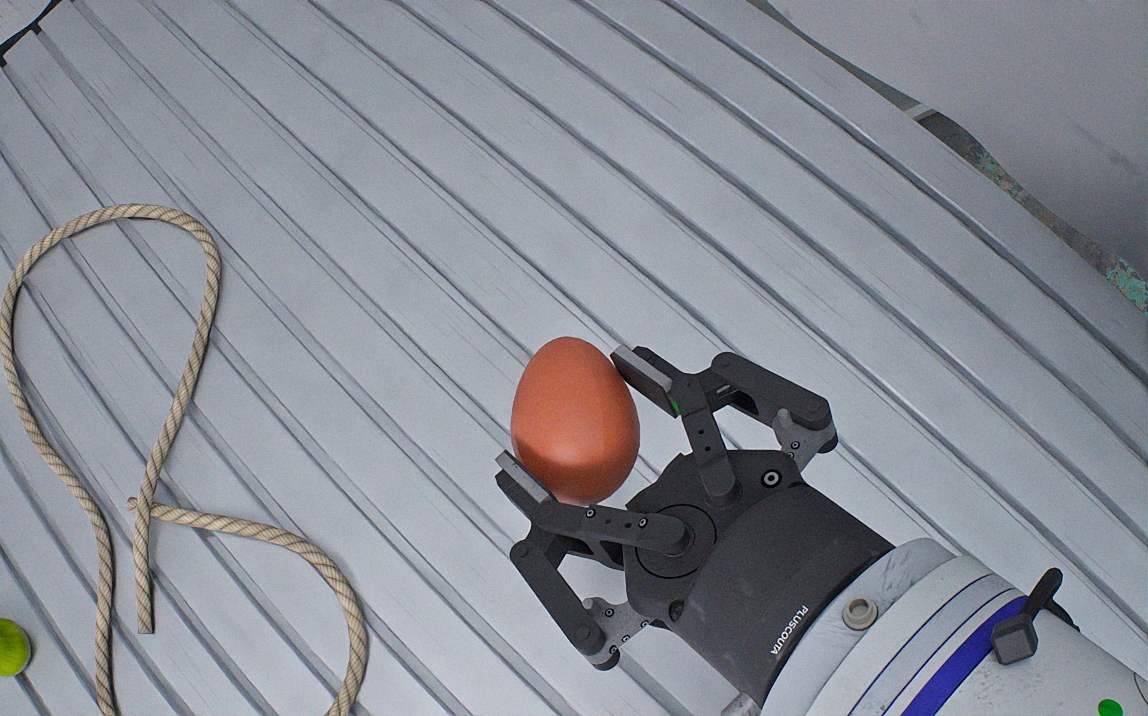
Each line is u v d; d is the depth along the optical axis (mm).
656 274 641
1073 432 575
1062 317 603
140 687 574
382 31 737
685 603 325
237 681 578
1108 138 530
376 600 583
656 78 696
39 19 1970
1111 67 485
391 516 601
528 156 682
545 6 730
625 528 361
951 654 250
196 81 742
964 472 575
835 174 656
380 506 604
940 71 628
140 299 675
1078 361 591
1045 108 562
